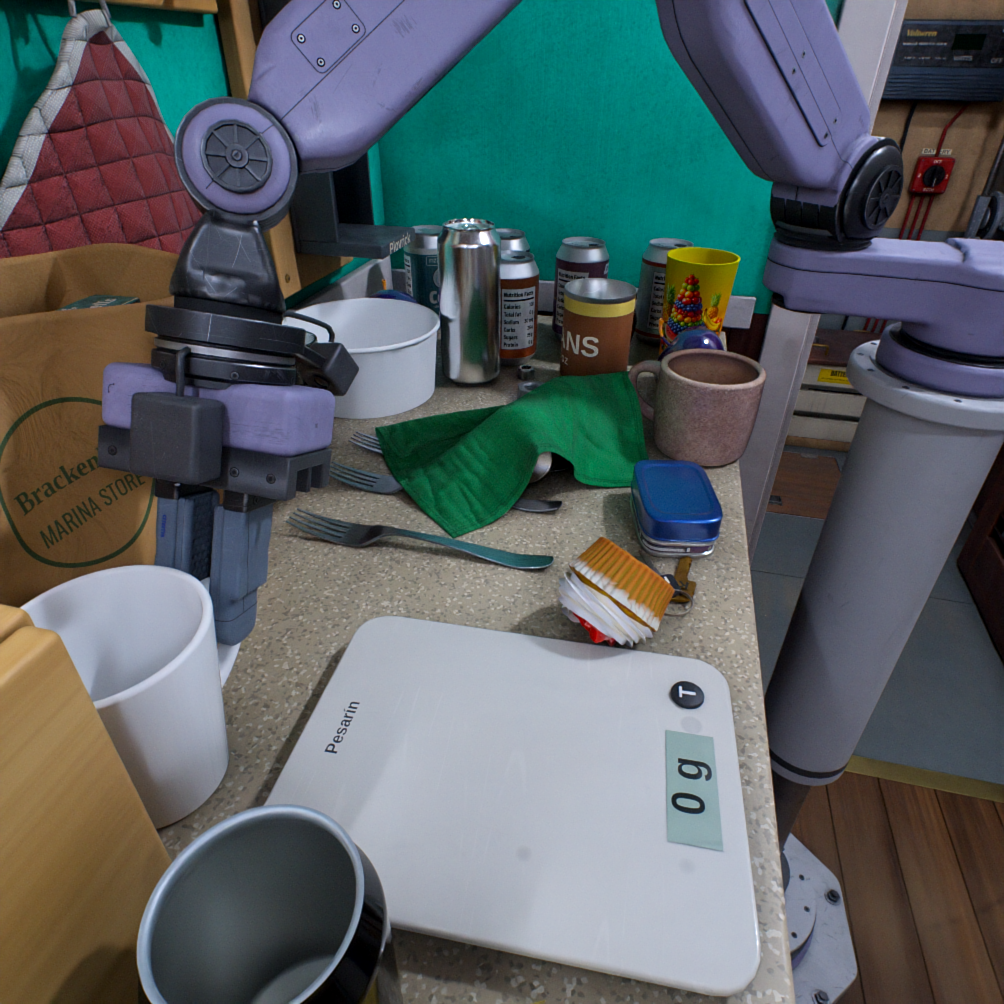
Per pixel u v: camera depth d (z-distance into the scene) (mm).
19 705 160
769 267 577
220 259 288
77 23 403
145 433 282
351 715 349
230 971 234
